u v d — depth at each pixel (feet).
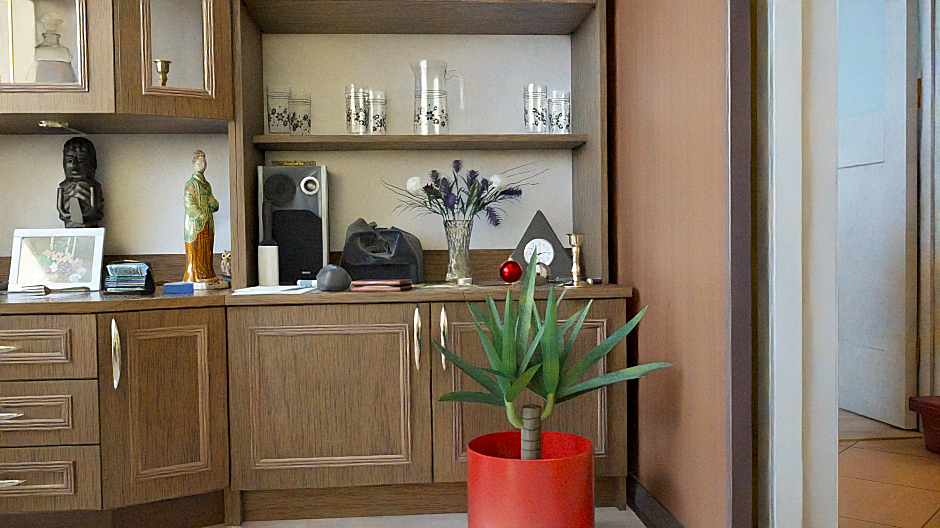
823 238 4.603
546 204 7.906
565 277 7.167
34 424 5.595
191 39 7.601
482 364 6.247
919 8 9.115
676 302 5.485
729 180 4.471
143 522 5.955
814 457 4.639
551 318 5.260
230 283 7.402
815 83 4.572
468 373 5.540
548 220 7.912
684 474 5.388
